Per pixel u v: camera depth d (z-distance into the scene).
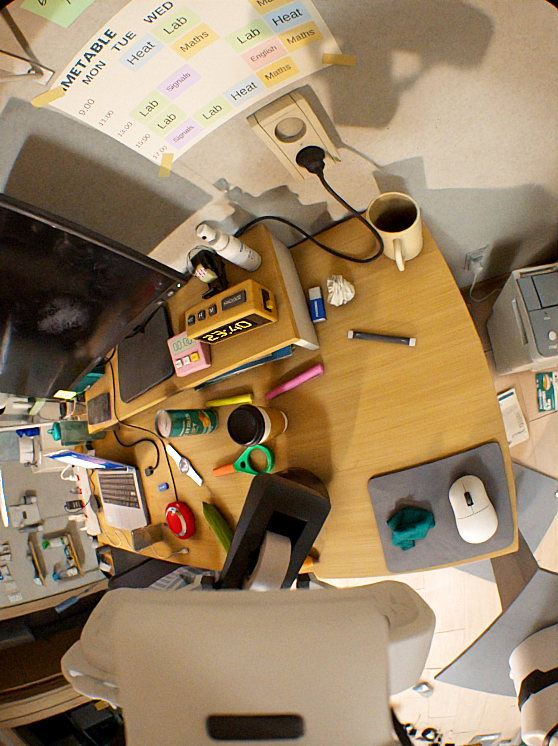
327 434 0.468
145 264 0.292
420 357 0.397
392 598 0.129
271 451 0.516
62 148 0.184
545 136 0.207
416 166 0.346
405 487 0.392
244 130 0.258
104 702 1.203
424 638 0.085
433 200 0.435
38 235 0.188
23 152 0.154
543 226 0.501
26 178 0.190
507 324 0.631
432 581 0.922
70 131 0.168
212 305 0.384
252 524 0.187
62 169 0.212
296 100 0.203
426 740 0.610
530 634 0.228
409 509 0.378
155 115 0.199
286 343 0.402
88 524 0.889
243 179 0.342
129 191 0.298
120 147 0.224
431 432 0.383
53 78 0.092
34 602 1.159
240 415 0.428
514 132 0.228
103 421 0.650
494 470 0.324
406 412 0.404
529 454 0.786
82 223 0.314
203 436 0.609
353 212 0.313
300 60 0.164
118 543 0.832
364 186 0.393
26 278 0.228
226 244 0.357
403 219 0.390
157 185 0.307
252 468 0.533
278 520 0.211
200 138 0.252
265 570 0.165
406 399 0.406
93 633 0.083
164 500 0.679
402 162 0.339
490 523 0.290
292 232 0.492
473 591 0.816
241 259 0.391
